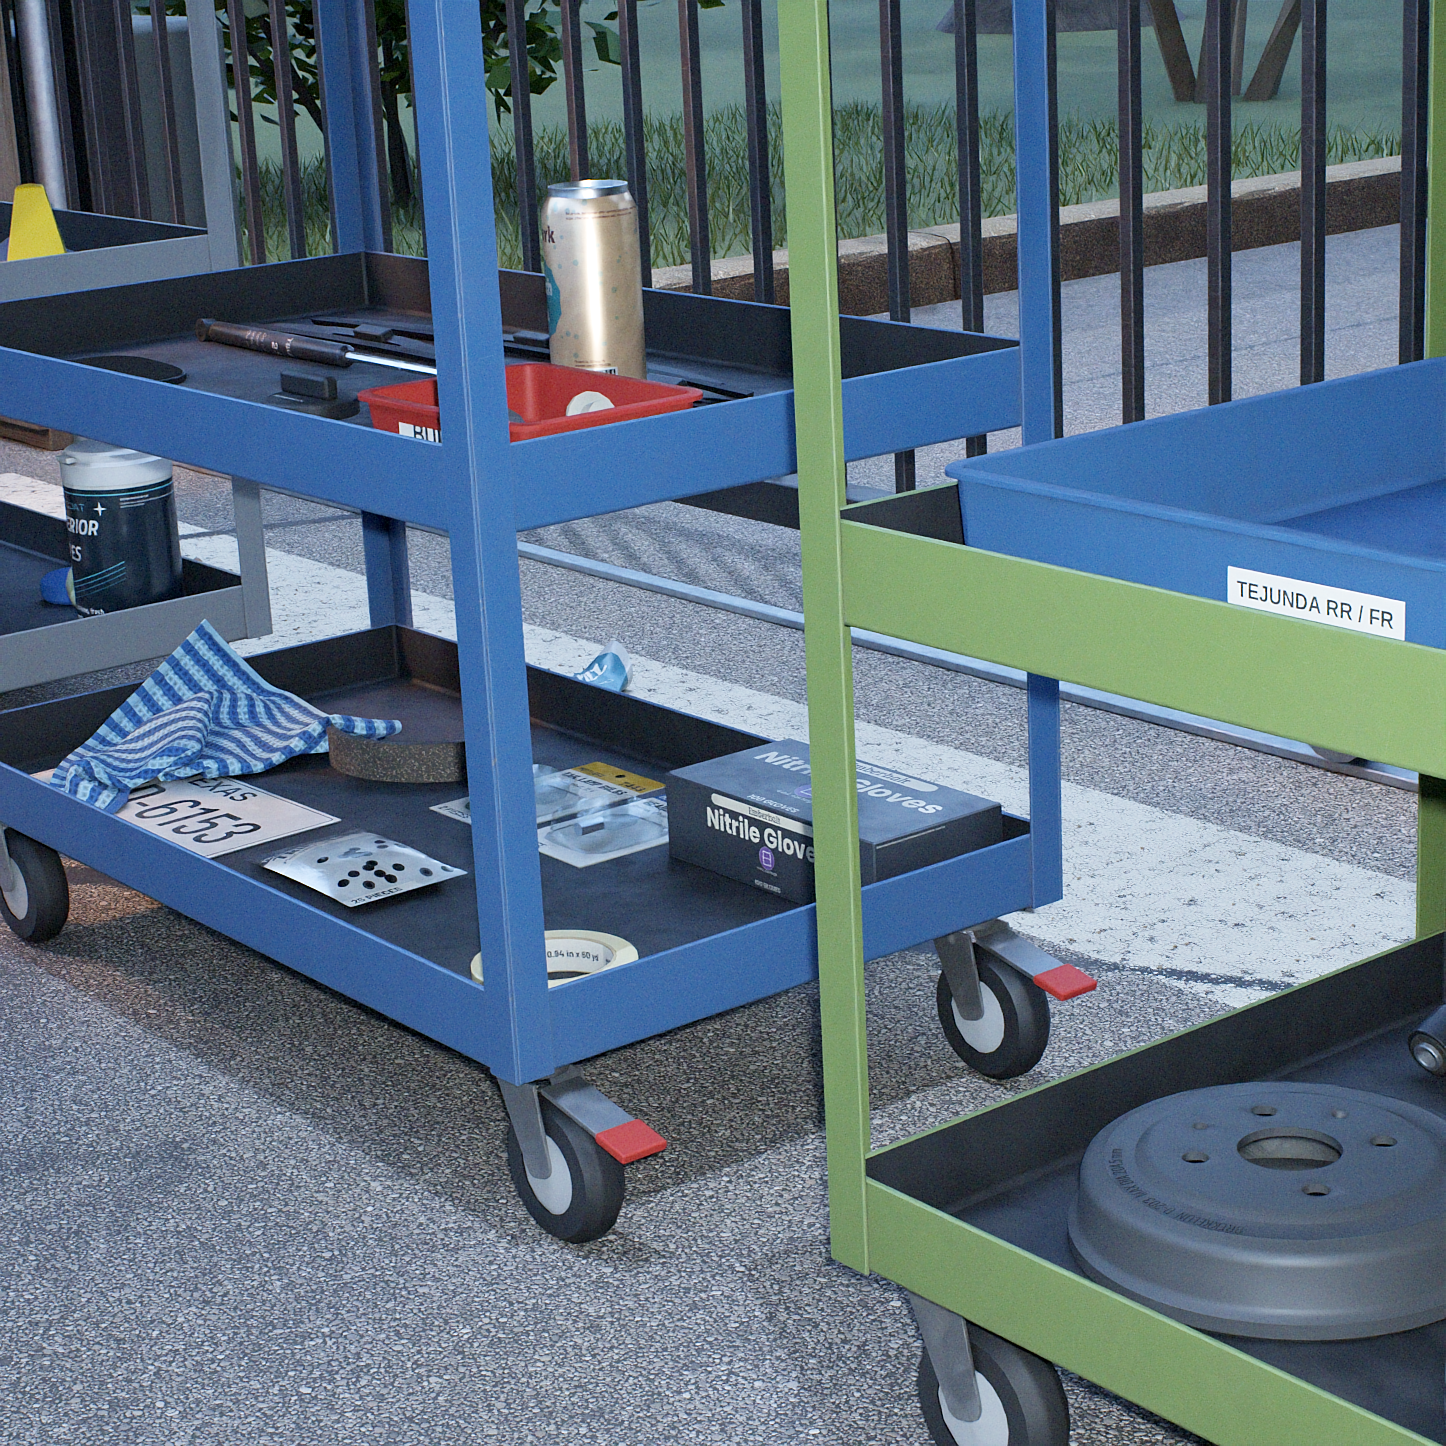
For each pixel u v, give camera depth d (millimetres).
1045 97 1943
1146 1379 1411
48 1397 1741
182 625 2875
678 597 3517
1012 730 2938
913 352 2092
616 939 1988
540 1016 1829
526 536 3879
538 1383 1730
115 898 2586
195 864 2122
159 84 4252
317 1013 2304
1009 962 2064
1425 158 2549
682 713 2406
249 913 2071
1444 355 1756
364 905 2148
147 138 4831
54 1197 2005
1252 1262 1465
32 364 2158
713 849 2174
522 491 1749
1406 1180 1516
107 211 4472
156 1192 2005
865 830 2051
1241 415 1590
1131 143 2798
